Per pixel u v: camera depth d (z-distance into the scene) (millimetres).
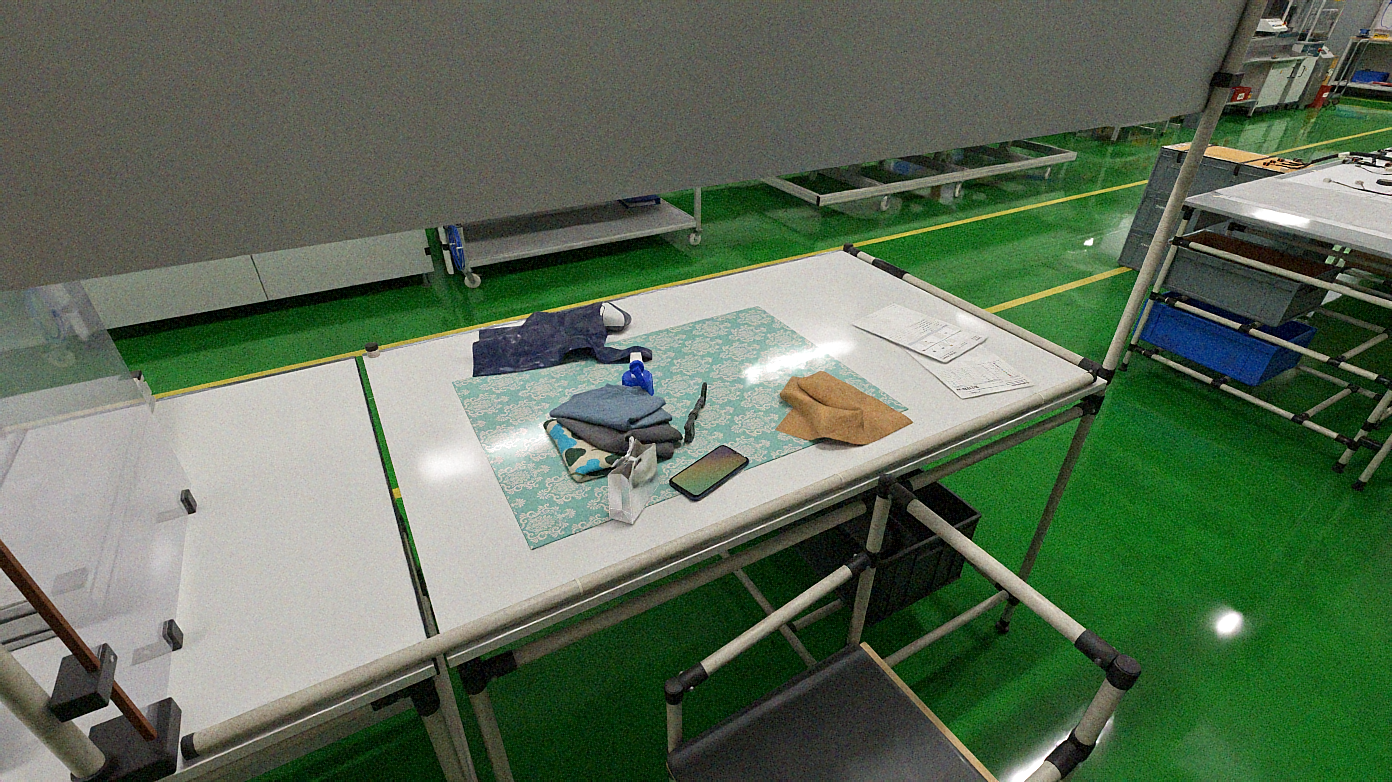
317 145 588
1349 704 1920
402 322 3885
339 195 615
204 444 1336
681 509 1192
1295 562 2381
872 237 5207
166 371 3392
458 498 1210
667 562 1086
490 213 693
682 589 1139
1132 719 1873
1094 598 2233
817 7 766
